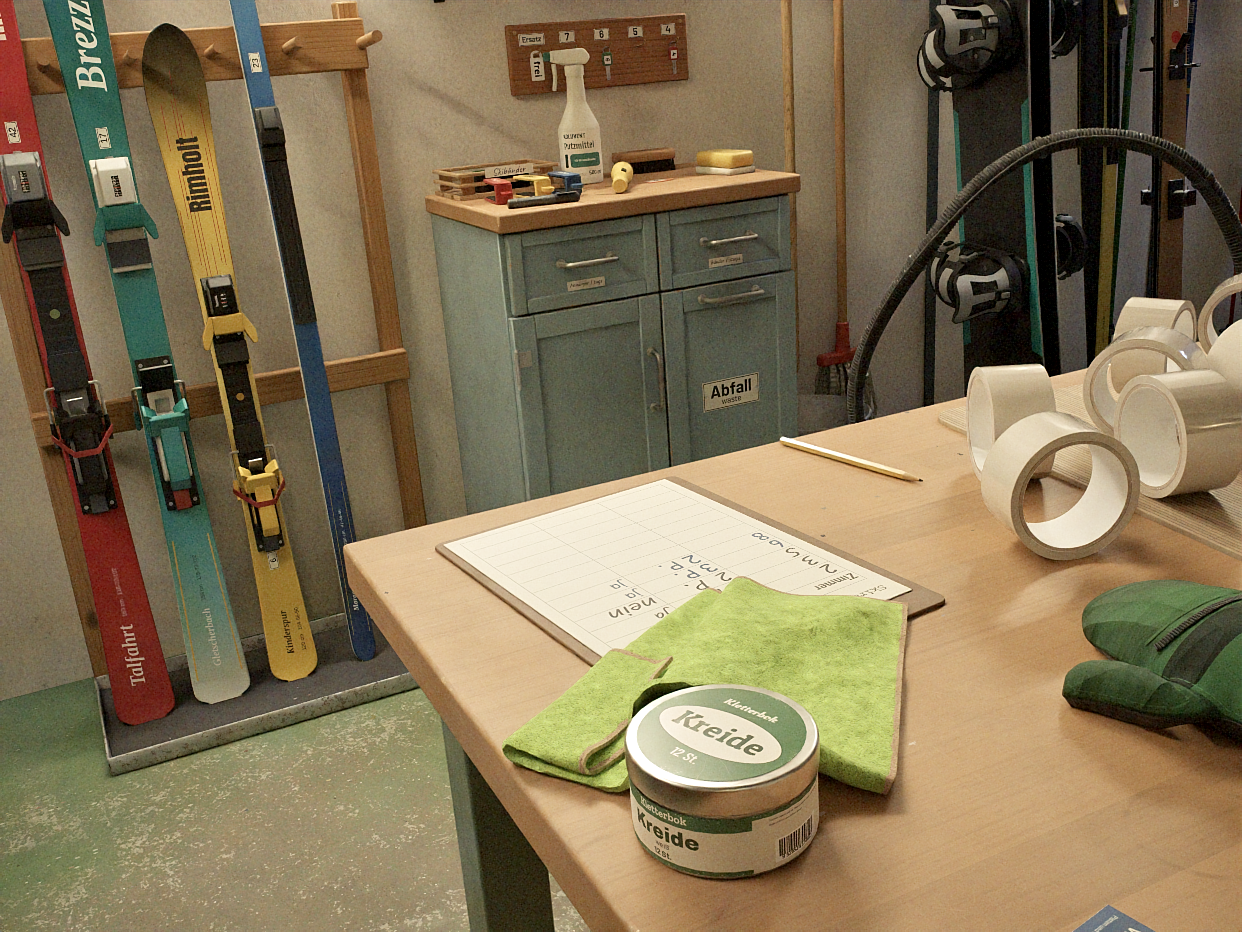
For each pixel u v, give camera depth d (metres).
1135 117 3.229
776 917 0.528
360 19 2.226
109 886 1.784
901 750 0.641
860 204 2.914
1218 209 1.956
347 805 1.934
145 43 2.069
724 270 2.327
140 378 2.086
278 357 2.398
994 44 2.564
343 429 2.498
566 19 2.469
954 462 1.042
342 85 2.305
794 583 0.831
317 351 2.232
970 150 2.804
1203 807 0.578
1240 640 0.620
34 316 2.039
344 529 2.313
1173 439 0.962
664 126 2.631
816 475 1.036
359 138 2.308
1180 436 0.880
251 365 2.221
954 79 2.785
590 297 2.217
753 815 0.541
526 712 0.704
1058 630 0.751
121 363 2.272
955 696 0.687
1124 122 3.054
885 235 2.972
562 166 2.412
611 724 0.667
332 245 2.385
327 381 2.253
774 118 2.746
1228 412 0.879
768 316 2.408
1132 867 0.542
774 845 0.550
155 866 1.821
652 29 2.538
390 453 2.557
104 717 2.243
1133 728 0.645
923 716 0.670
